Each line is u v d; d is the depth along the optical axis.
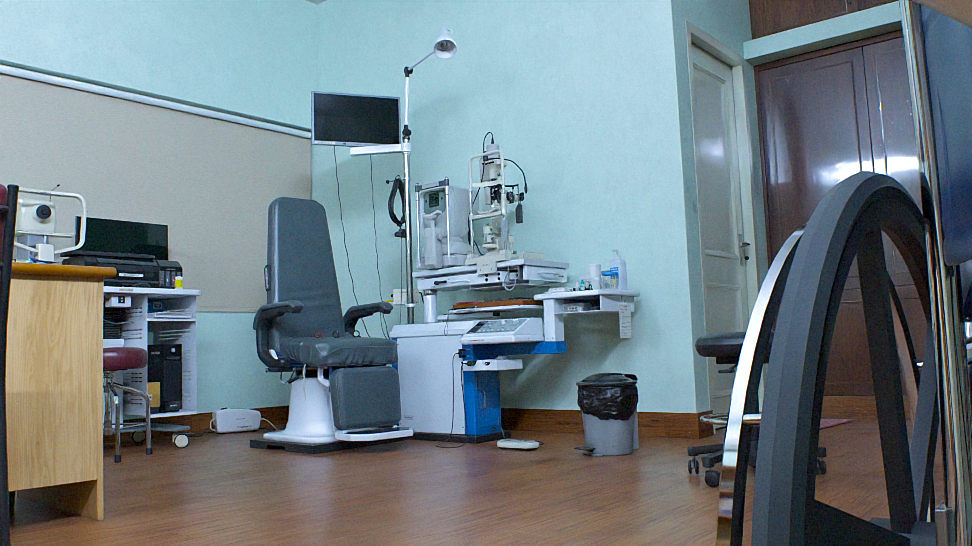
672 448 3.465
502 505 2.360
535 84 4.508
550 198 4.403
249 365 5.168
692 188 3.966
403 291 4.462
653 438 3.849
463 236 4.326
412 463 3.297
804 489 0.394
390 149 4.505
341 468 3.216
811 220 0.501
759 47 4.628
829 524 0.438
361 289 5.385
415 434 4.160
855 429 3.853
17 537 2.080
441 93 4.986
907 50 0.586
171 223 4.904
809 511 0.404
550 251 4.385
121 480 3.039
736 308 4.436
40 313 2.217
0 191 1.663
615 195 4.134
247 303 5.275
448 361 4.079
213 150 5.175
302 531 2.094
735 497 0.434
